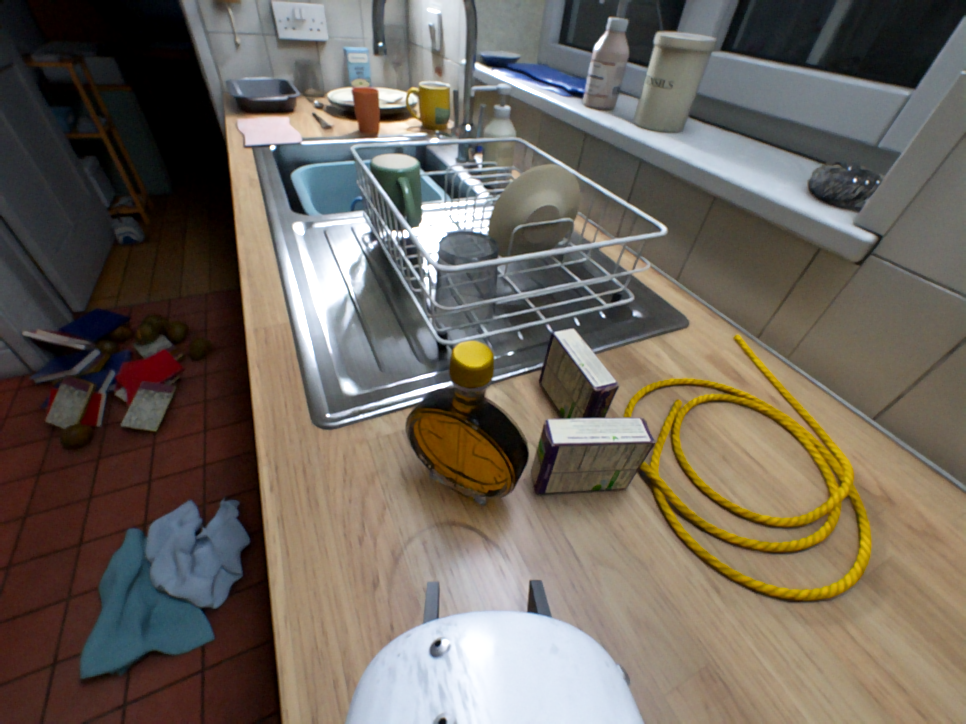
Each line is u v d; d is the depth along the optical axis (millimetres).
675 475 390
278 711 930
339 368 457
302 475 360
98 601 1054
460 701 86
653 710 260
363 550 318
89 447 1370
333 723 244
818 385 498
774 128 655
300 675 259
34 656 964
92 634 940
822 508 366
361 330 515
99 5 3014
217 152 3466
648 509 362
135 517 1215
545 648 99
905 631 306
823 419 460
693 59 601
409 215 615
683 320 573
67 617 1024
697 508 367
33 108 1861
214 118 3870
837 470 403
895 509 382
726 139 668
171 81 3584
